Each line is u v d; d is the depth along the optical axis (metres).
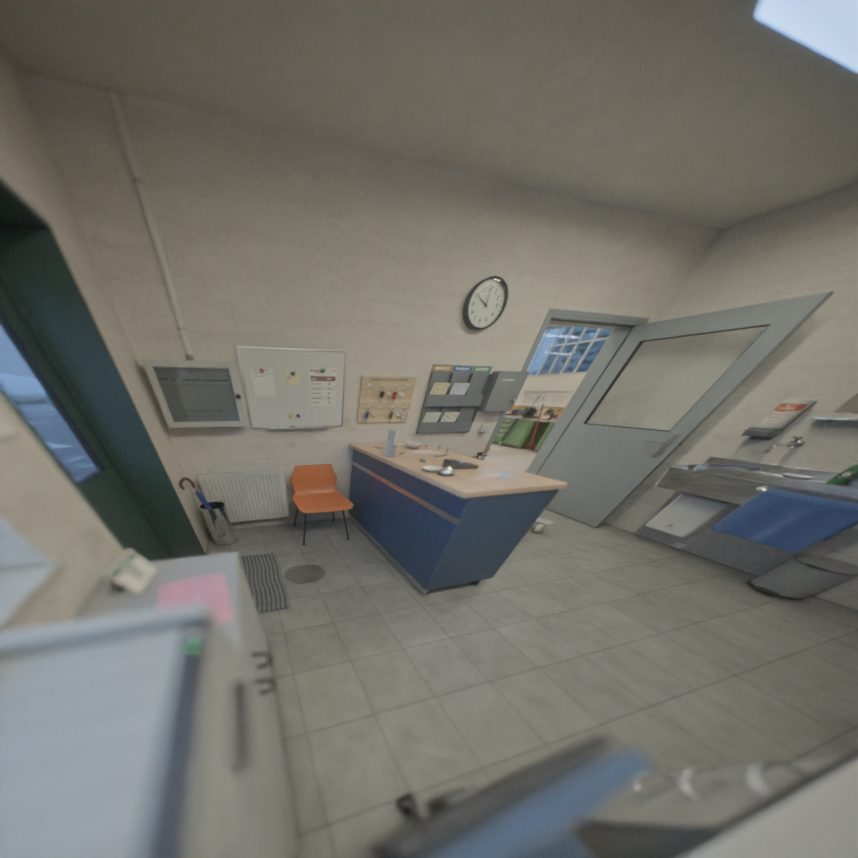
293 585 1.898
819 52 0.905
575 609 1.702
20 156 0.881
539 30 0.855
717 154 1.289
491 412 2.456
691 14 0.817
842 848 0.396
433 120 1.139
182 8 0.812
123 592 0.742
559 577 2.000
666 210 1.680
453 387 2.156
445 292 1.740
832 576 1.632
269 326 1.646
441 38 0.876
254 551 2.302
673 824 0.540
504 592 1.845
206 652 0.383
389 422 2.241
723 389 1.860
